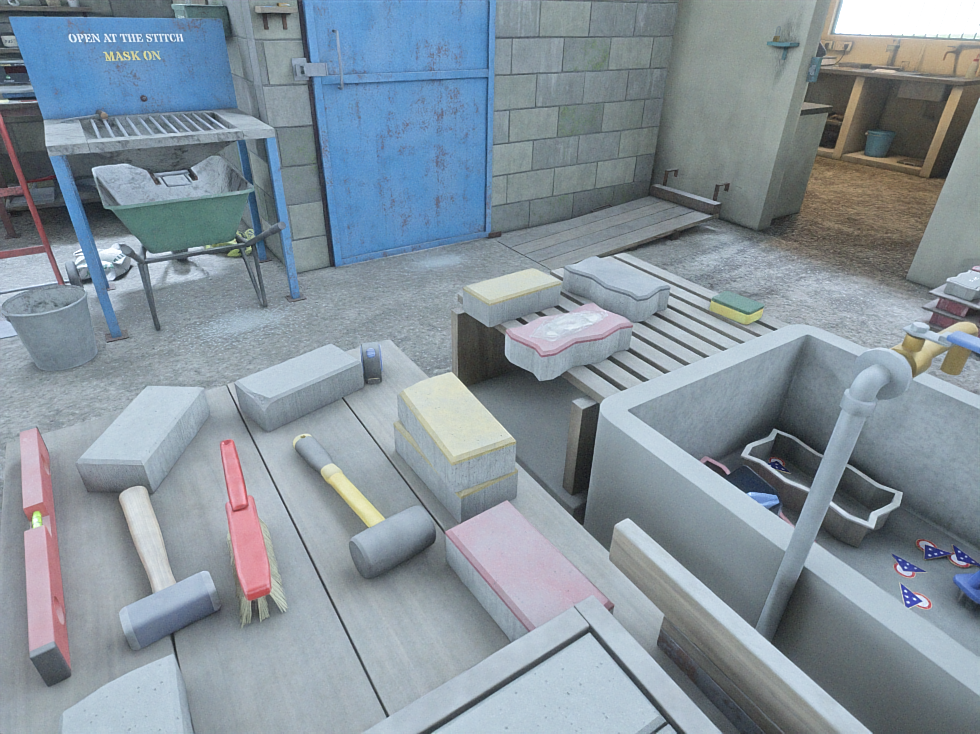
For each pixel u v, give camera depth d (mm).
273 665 652
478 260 3701
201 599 682
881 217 4642
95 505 850
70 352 2508
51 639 616
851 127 6260
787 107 3881
